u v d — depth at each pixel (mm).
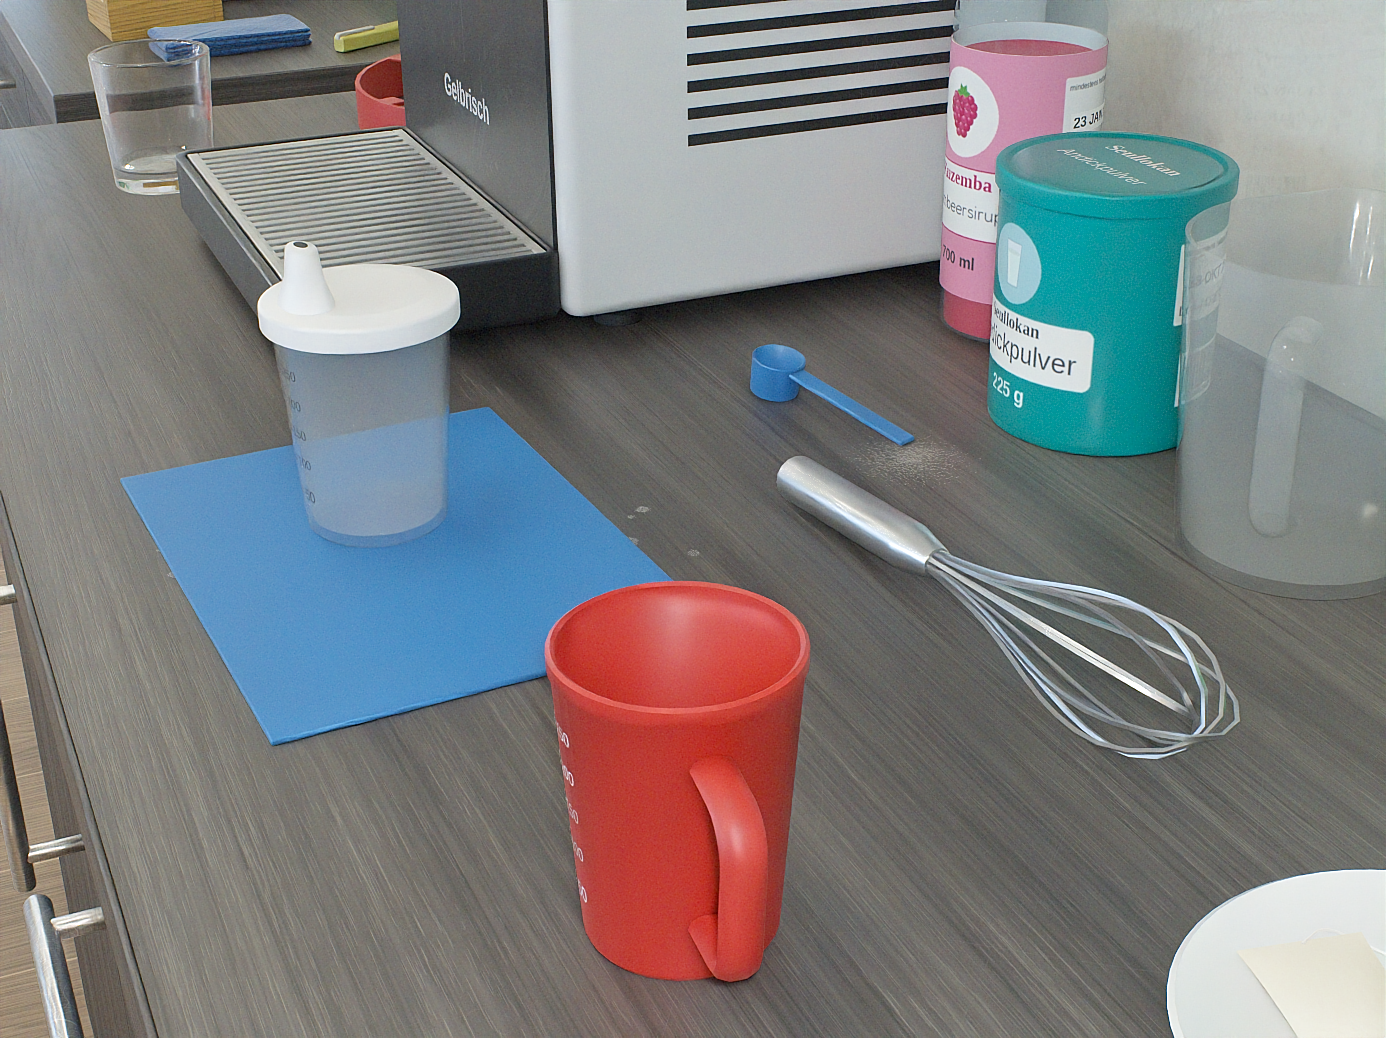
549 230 1035
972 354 1032
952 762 685
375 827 653
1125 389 897
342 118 1476
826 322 1077
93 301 1118
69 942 2029
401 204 1112
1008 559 822
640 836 554
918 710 716
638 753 540
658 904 566
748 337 1057
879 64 1054
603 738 543
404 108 1373
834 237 1087
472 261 1022
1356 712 712
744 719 537
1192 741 649
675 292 1061
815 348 1042
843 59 1045
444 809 662
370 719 712
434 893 621
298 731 702
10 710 2439
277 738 698
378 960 591
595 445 931
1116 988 577
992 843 642
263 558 824
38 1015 1928
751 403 975
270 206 1114
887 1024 564
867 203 1087
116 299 1121
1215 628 768
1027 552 828
